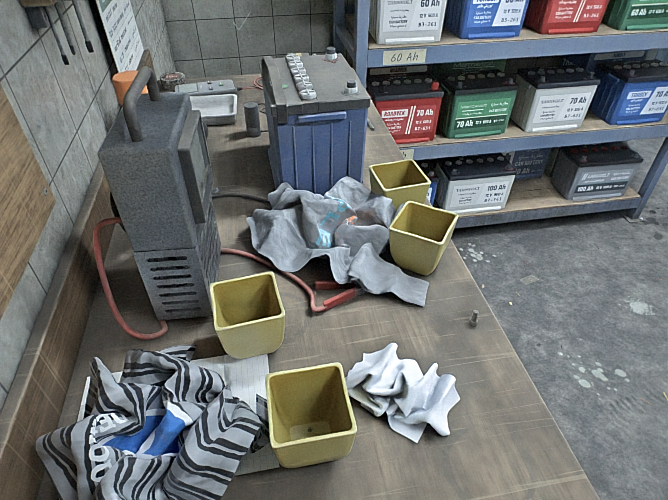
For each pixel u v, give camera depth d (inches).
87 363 25.16
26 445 19.57
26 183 22.55
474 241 86.69
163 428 19.80
